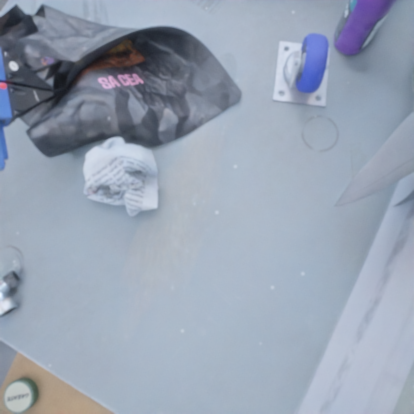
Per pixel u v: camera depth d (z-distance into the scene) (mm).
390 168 319
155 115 511
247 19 569
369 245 495
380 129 528
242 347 473
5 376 904
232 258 496
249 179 518
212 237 502
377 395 309
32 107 460
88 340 479
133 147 499
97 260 500
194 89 545
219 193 515
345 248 495
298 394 460
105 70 510
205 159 525
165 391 464
